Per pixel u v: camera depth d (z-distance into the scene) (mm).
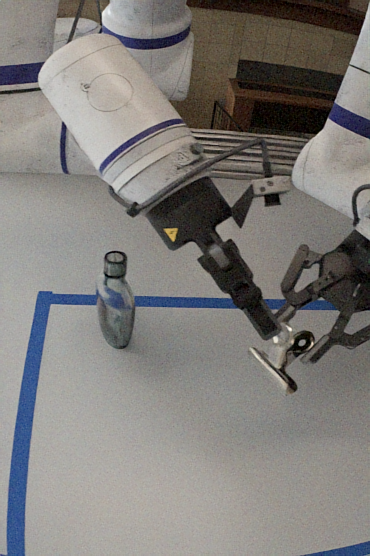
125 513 490
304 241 865
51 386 598
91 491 504
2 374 601
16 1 409
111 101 402
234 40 1757
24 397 581
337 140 596
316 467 552
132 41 694
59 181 921
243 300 406
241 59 1838
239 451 562
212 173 974
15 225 814
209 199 429
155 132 407
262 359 481
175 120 423
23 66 470
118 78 404
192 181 423
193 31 1719
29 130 513
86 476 517
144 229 840
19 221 823
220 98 1977
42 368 616
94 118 408
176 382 625
